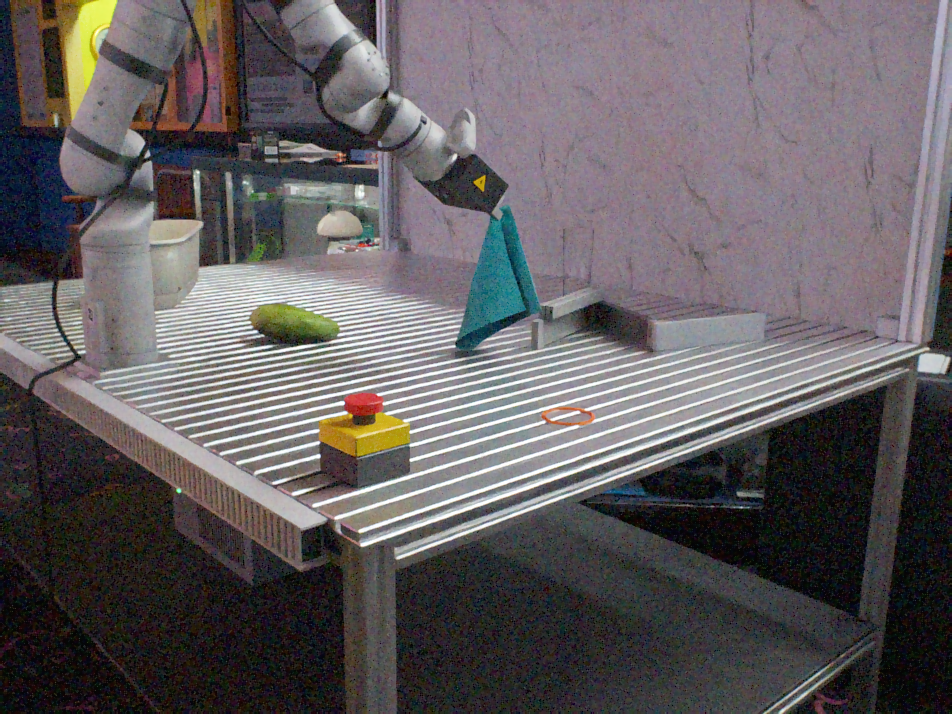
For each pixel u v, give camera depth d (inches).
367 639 34.00
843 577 76.26
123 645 62.74
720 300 74.27
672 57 74.19
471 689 58.27
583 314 65.70
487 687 58.50
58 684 73.72
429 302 74.04
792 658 62.10
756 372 54.19
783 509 77.66
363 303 73.32
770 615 67.52
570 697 57.58
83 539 78.47
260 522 35.32
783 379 52.62
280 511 34.32
